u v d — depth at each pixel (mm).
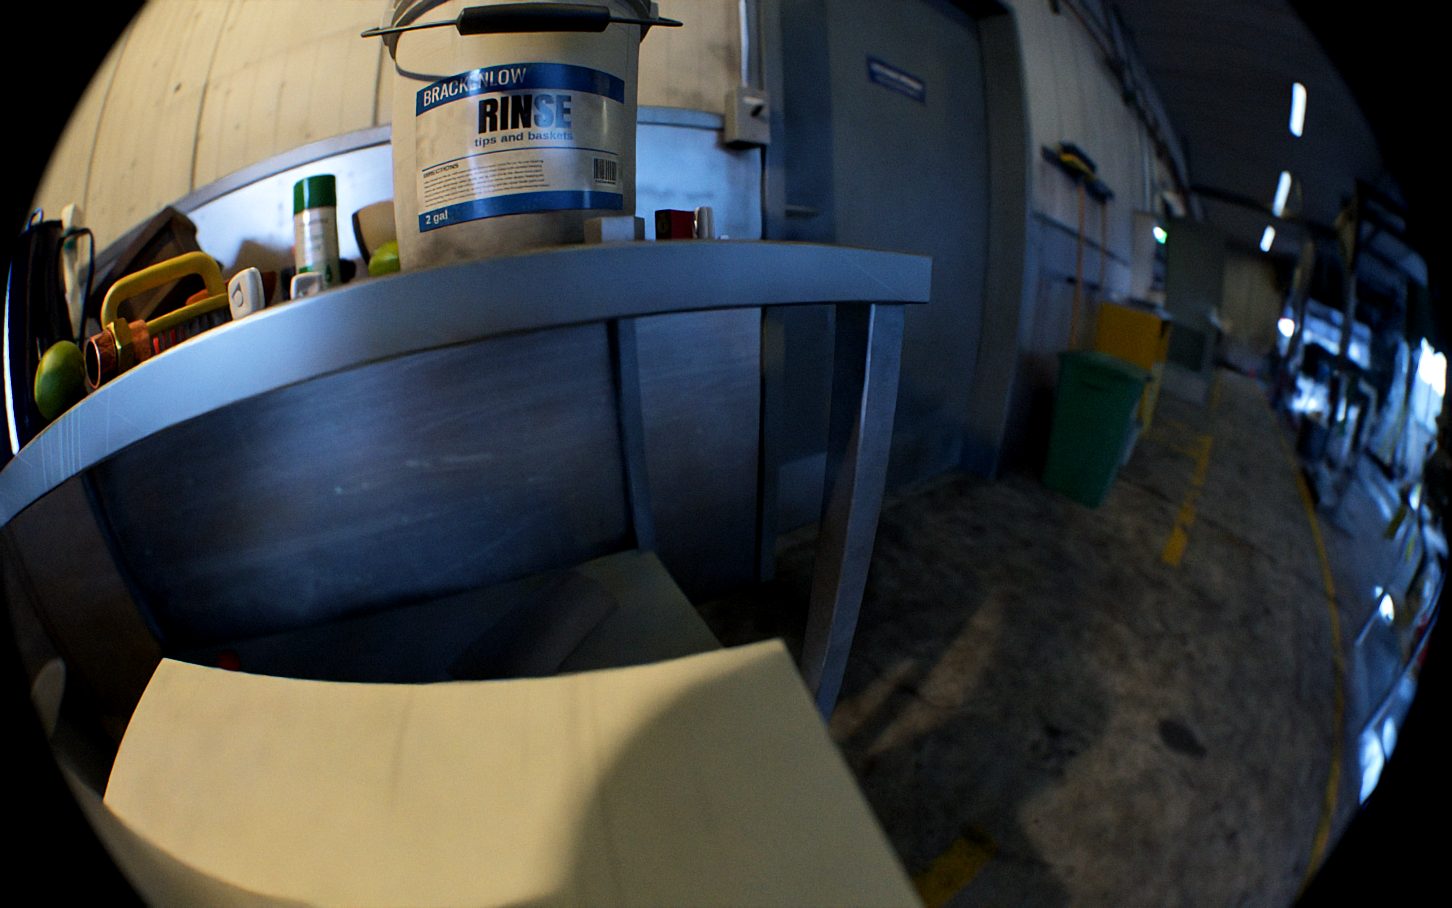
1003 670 913
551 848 86
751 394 1045
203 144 264
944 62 1099
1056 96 1230
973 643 1013
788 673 148
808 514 1541
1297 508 1199
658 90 677
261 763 76
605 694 139
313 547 661
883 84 1040
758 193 860
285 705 104
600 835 92
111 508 312
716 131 763
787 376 1282
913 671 959
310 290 274
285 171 410
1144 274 2142
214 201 338
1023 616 1070
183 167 253
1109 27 1109
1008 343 1594
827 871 81
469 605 805
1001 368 1655
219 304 193
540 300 169
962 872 485
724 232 863
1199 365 3079
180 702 75
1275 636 623
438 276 145
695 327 916
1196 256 2724
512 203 226
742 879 81
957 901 433
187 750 58
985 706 828
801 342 1261
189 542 479
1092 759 613
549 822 93
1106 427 1409
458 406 742
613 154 259
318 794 77
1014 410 1753
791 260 217
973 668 938
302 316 120
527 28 161
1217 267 2517
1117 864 361
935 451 1804
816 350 1298
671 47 643
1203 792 381
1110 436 1400
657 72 658
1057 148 1336
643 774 112
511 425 806
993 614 1098
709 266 199
